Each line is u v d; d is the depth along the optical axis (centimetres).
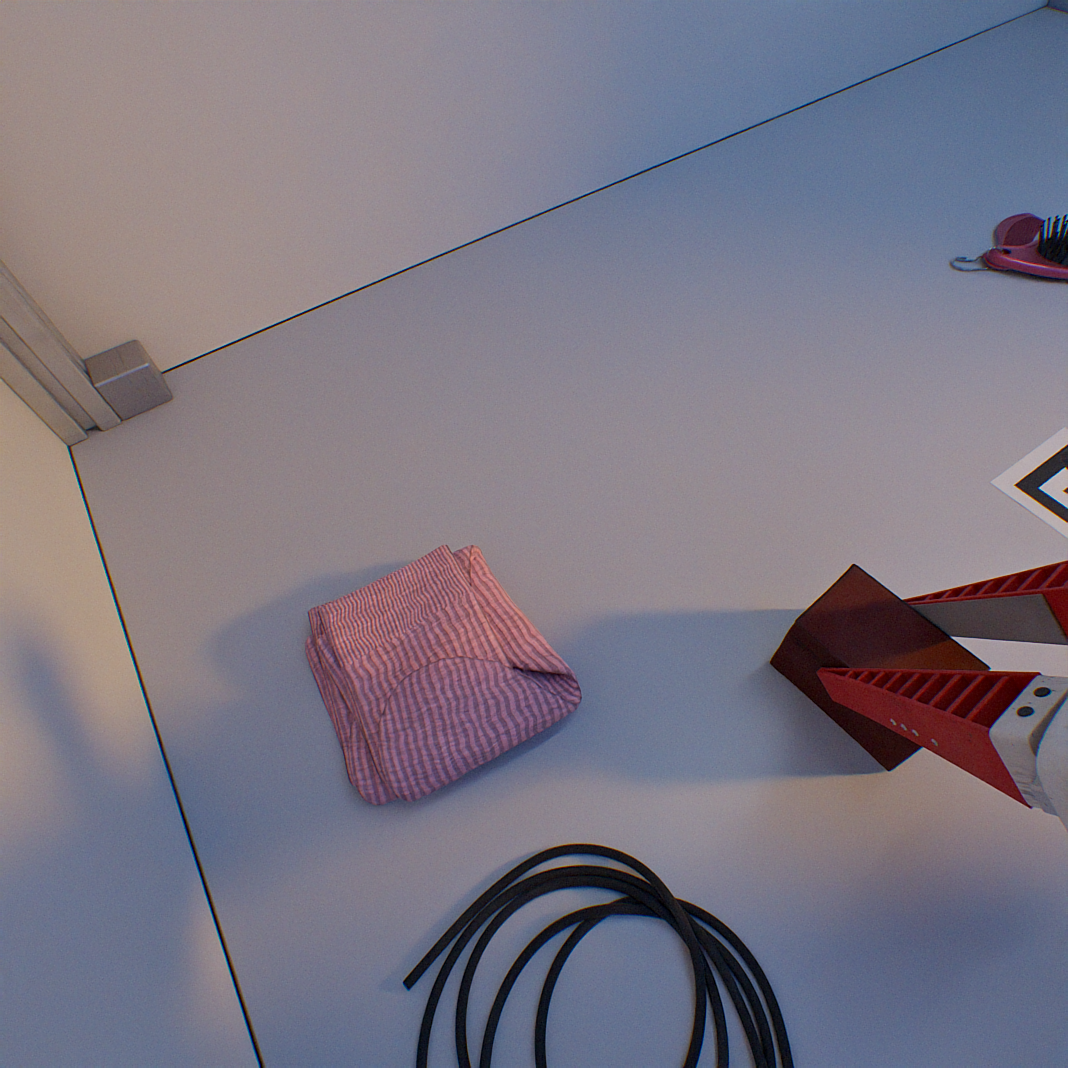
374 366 50.0
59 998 18.1
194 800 31.9
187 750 33.4
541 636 34.1
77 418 46.3
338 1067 25.7
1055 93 71.6
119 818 26.1
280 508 42.4
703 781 31.4
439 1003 26.8
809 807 30.5
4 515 31.2
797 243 57.1
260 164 45.0
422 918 28.6
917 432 43.7
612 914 27.7
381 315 53.7
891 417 44.6
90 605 35.0
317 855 30.3
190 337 50.2
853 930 27.6
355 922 28.6
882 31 71.7
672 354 49.3
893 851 29.3
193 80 39.7
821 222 58.8
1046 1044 25.2
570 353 49.9
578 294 54.1
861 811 30.3
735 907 28.3
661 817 30.6
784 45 65.0
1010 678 21.4
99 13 35.4
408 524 41.2
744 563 38.4
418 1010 26.7
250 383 49.6
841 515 40.1
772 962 27.1
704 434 44.4
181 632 37.4
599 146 60.3
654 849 29.8
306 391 48.8
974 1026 25.6
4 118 36.0
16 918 18.3
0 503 31.5
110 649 34.3
